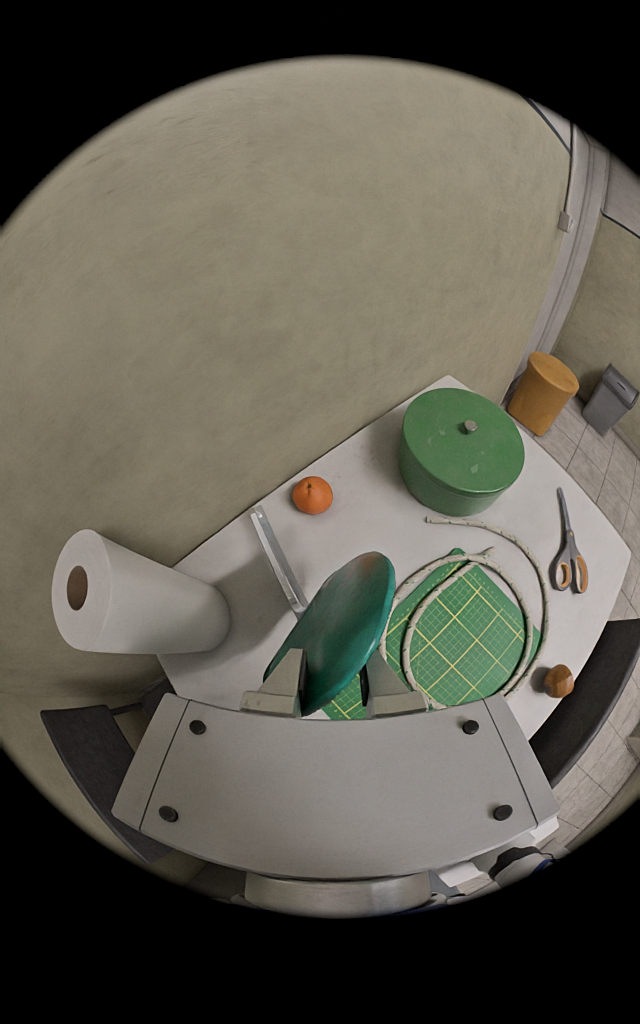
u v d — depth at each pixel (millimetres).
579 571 326
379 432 481
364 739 62
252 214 139
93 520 233
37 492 151
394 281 295
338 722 69
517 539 359
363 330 336
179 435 265
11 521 127
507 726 56
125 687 616
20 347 72
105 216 60
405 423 376
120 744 261
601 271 732
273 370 295
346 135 92
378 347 381
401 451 406
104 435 192
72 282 80
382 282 286
